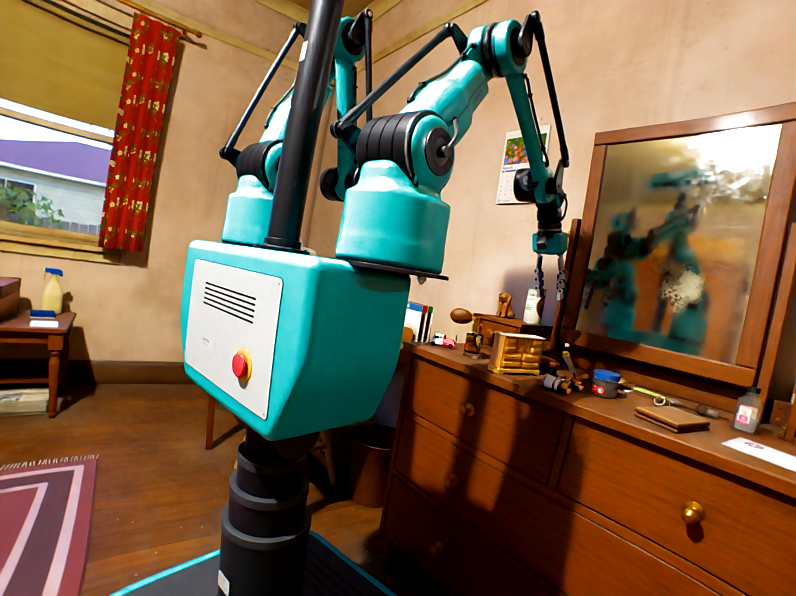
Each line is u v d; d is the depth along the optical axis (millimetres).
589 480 712
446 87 554
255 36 2468
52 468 1345
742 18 927
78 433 1626
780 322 746
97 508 1199
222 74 2392
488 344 1264
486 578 869
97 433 1663
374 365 545
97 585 932
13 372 1949
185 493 1391
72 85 1962
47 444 1494
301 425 510
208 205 2489
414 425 1125
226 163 2514
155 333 2399
